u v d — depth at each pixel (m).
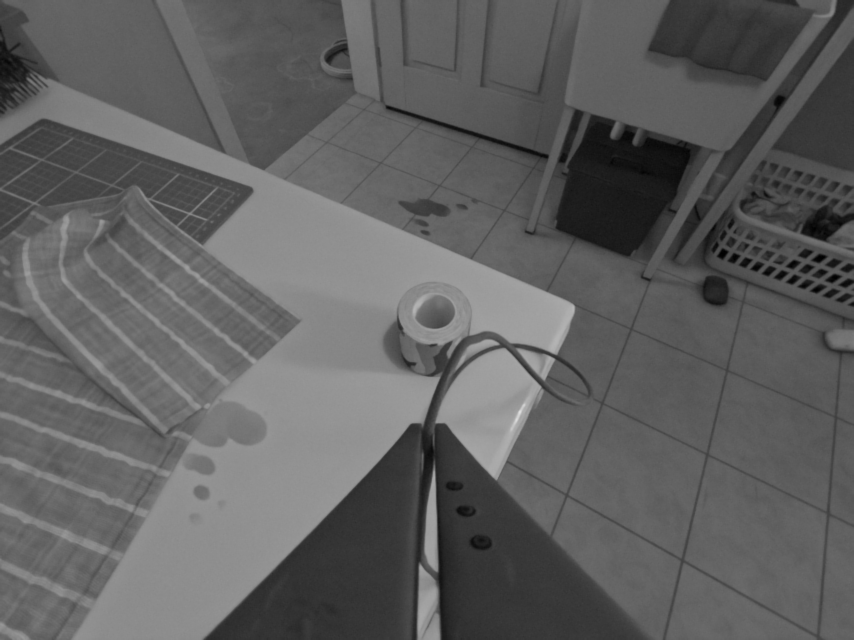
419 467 0.113
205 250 0.391
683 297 1.551
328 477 0.285
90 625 0.243
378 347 0.338
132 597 0.250
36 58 0.889
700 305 1.531
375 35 1.993
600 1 1.027
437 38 1.811
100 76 1.088
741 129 1.089
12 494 0.280
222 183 0.440
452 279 0.374
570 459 1.247
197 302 0.362
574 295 1.562
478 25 1.688
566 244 1.696
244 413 0.309
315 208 0.424
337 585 0.071
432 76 1.947
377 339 0.342
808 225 1.630
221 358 0.331
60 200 0.430
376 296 0.365
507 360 0.331
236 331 0.346
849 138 1.455
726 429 1.289
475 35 1.722
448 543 0.082
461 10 1.688
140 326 0.343
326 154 2.017
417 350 0.295
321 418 0.308
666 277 1.601
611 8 1.026
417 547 0.083
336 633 0.061
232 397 0.317
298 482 0.284
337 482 0.284
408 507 0.093
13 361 0.333
